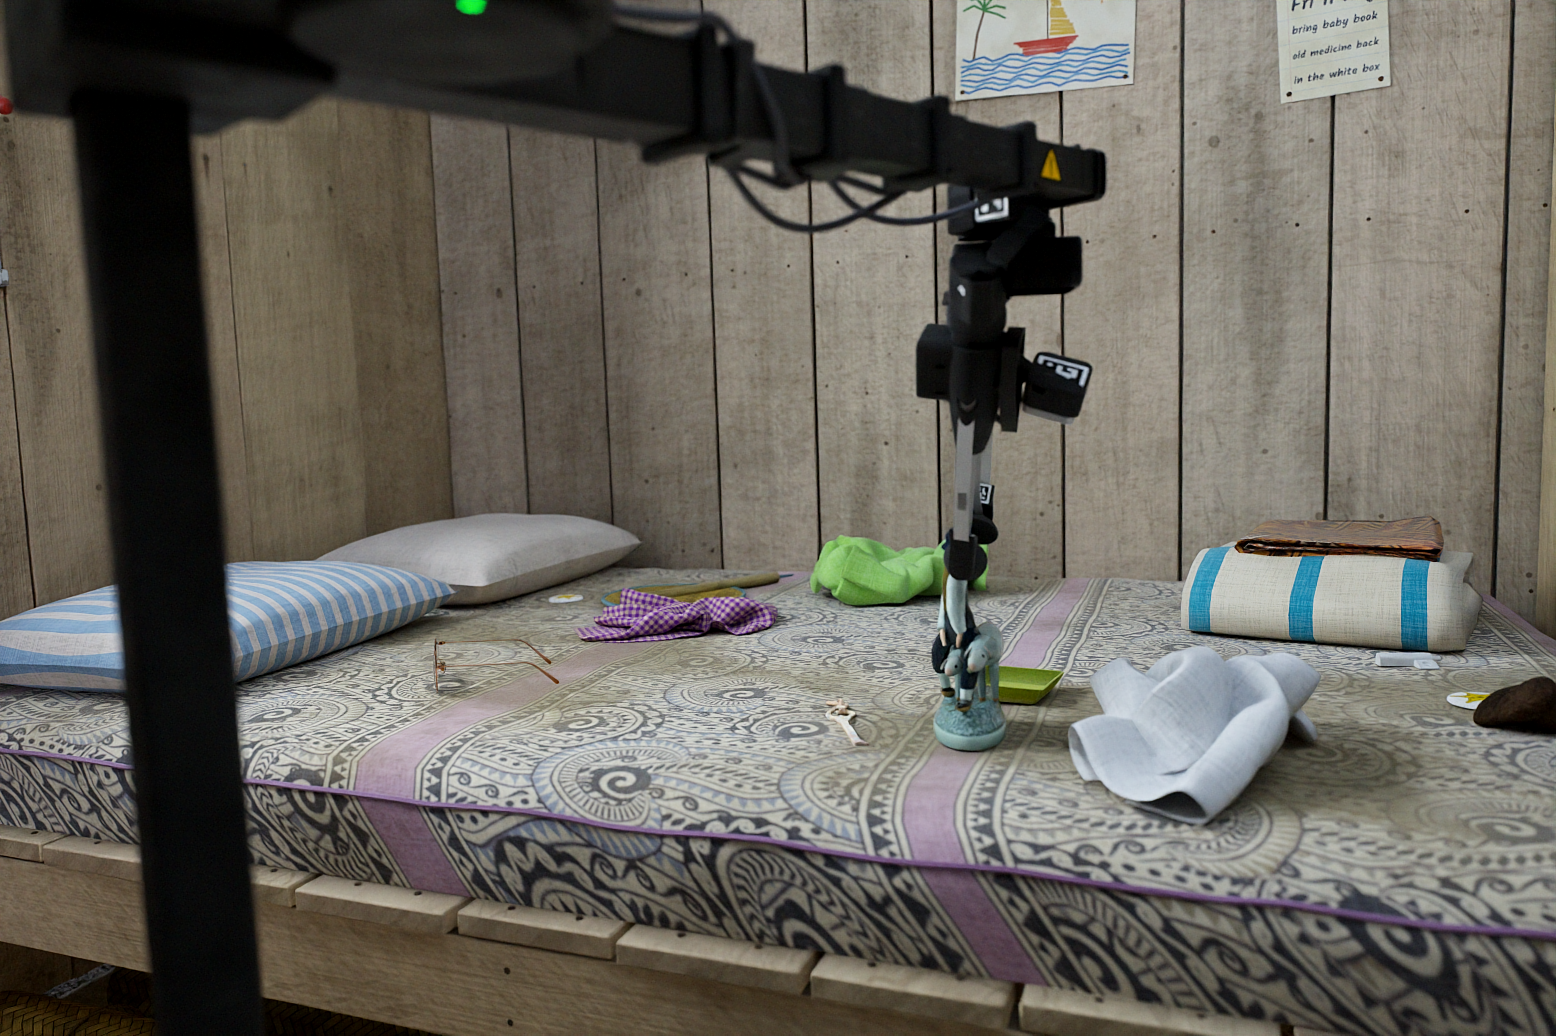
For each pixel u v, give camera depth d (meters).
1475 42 1.718
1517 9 1.699
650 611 1.626
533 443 2.413
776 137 0.598
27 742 1.209
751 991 0.878
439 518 2.471
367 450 2.258
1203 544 1.937
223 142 1.925
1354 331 1.819
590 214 2.305
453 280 2.443
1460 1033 0.721
